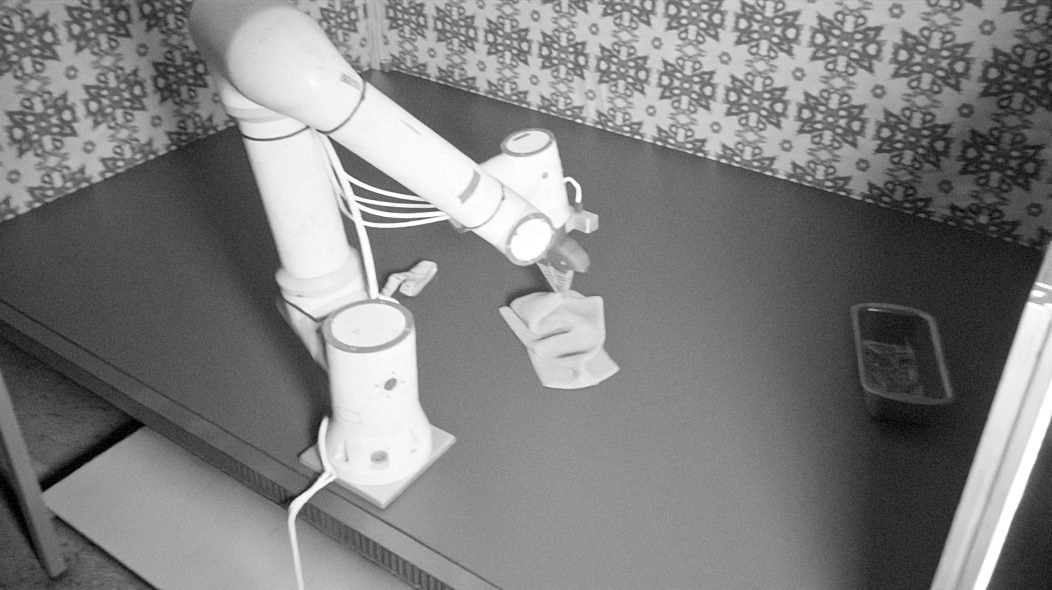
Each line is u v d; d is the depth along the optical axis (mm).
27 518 2123
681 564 1195
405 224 1296
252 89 1032
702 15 2074
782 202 2030
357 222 1242
